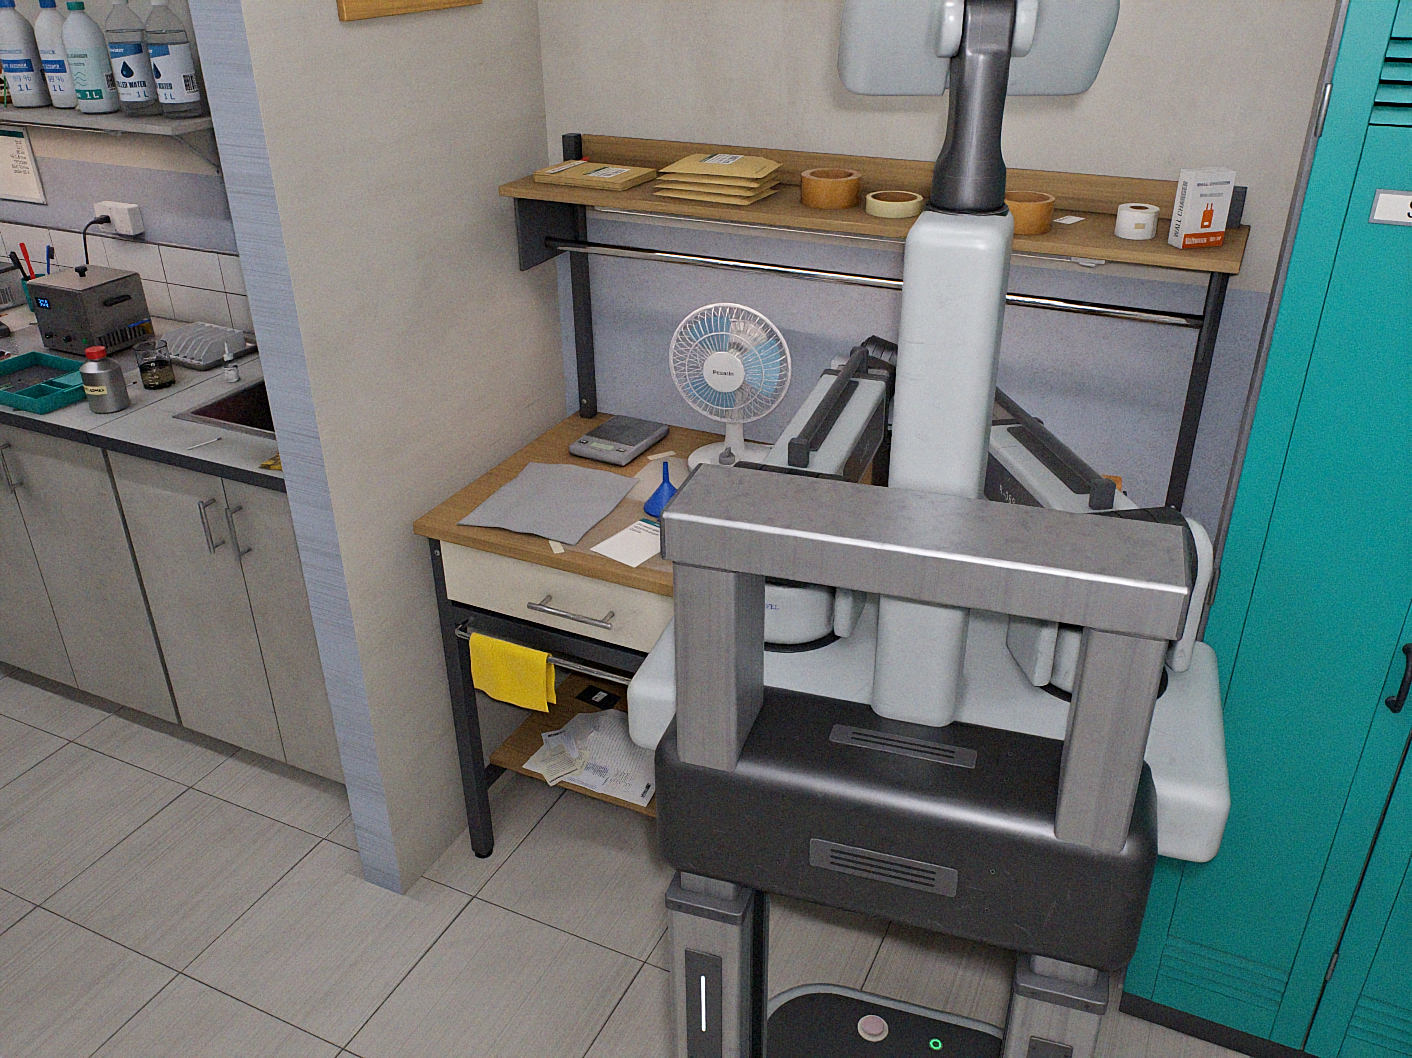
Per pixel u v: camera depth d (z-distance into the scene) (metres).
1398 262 1.416
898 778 1.073
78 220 3.076
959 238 0.922
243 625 2.534
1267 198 1.852
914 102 2.023
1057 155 1.960
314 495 2.007
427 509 2.246
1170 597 0.880
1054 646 1.171
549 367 2.544
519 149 2.287
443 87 2.047
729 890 1.176
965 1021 1.841
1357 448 1.528
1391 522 1.550
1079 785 0.987
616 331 2.495
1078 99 1.909
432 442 2.219
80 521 2.631
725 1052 1.271
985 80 0.904
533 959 2.283
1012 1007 1.118
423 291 2.107
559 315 2.539
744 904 1.177
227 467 2.277
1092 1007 1.073
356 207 1.911
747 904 1.181
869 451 1.427
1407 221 1.392
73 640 2.868
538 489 2.253
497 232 2.275
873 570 0.950
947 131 0.963
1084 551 0.925
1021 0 0.882
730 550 0.985
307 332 1.866
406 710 2.314
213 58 1.689
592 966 2.267
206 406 2.535
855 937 2.325
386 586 2.178
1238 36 1.775
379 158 1.937
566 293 2.508
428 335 2.145
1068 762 0.982
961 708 1.178
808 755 1.103
